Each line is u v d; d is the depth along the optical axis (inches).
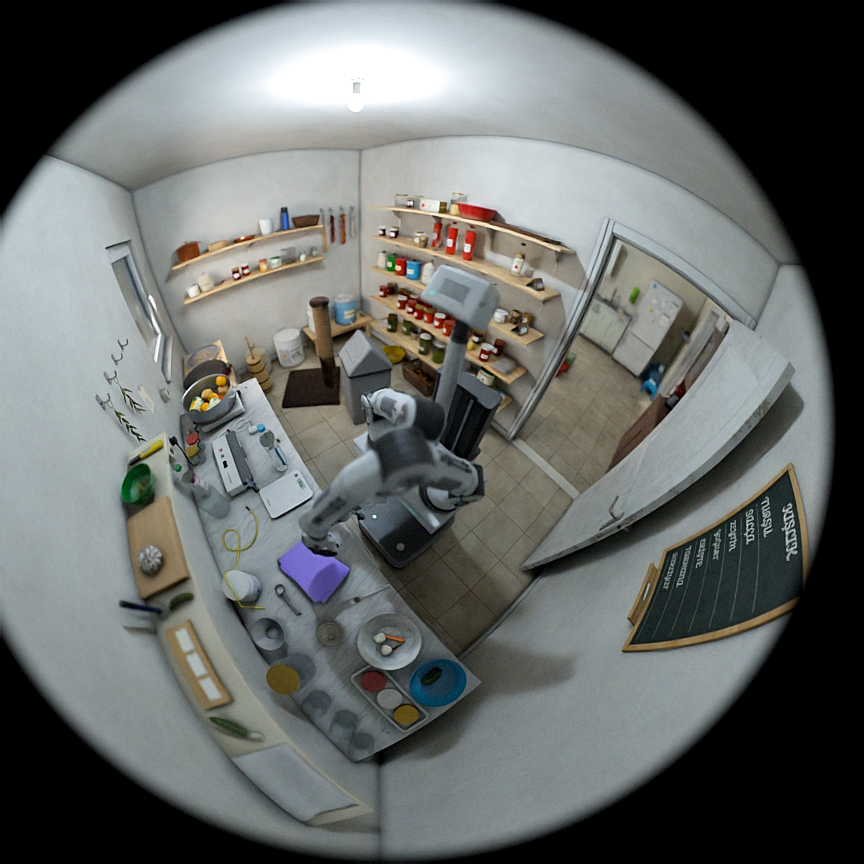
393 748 20.52
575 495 79.95
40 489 6.49
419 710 21.23
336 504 20.61
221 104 11.73
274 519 40.04
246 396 58.79
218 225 63.66
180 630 12.26
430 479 19.39
